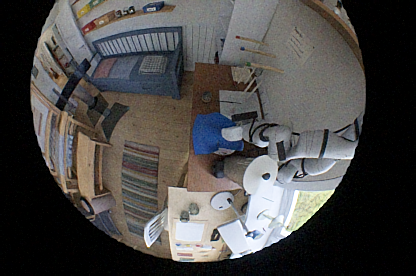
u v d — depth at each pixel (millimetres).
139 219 582
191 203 476
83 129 1205
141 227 464
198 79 862
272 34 613
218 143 587
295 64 426
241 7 549
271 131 232
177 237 233
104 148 1156
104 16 764
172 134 1447
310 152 114
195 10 1072
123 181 945
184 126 1520
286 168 268
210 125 612
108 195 655
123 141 1293
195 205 467
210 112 729
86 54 1240
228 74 909
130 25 1171
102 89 1574
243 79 888
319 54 237
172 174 1149
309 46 294
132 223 467
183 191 529
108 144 1150
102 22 833
